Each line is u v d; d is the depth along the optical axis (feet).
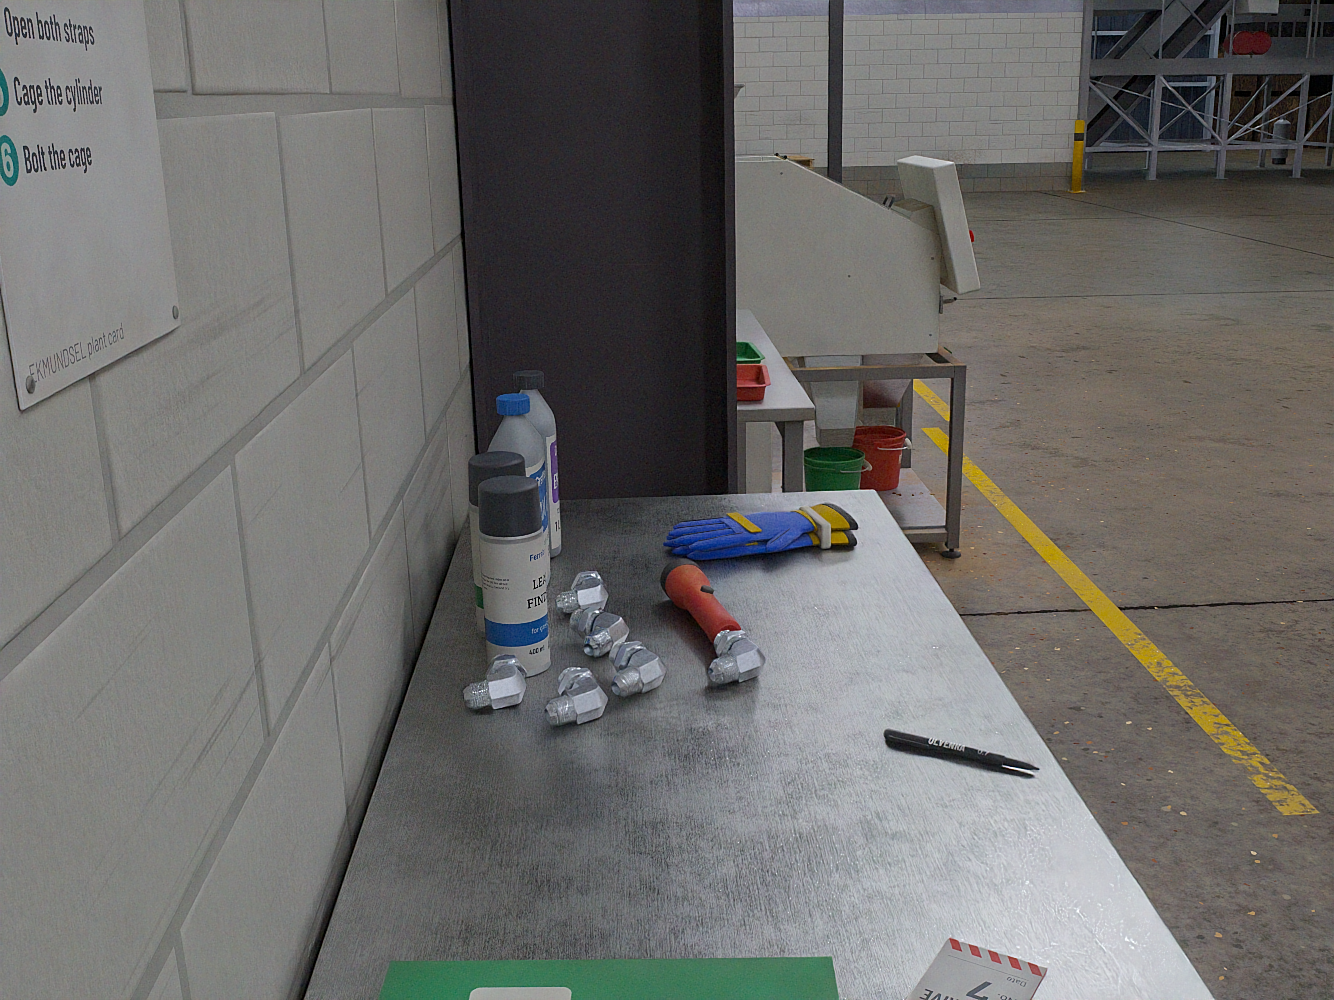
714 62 7.129
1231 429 19.346
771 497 6.402
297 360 3.332
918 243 14.028
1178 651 11.764
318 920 3.341
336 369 3.800
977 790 3.672
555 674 4.487
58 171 1.884
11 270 1.727
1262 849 8.656
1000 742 3.940
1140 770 9.724
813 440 19.265
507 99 7.141
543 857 3.399
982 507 15.987
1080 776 9.666
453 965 2.902
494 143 7.205
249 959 2.726
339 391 3.831
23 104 1.774
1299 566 13.762
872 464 15.472
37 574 1.797
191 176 2.530
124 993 2.045
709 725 4.096
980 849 3.384
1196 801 9.274
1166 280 34.517
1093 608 12.787
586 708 4.093
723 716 4.154
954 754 3.856
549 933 3.085
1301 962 7.510
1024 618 12.598
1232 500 16.021
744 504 6.302
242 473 2.813
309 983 2.926
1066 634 12.202
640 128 7.213
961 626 4.805
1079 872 3.270
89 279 1.989
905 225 13.968
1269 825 8.937
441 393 6.038
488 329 7.496
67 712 1.881
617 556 5.630
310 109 3.574
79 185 1.959
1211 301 30.988
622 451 7.732
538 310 7.476
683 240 7.397
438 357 5.976
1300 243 42.235
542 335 7.518
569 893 3.241
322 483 3.568
